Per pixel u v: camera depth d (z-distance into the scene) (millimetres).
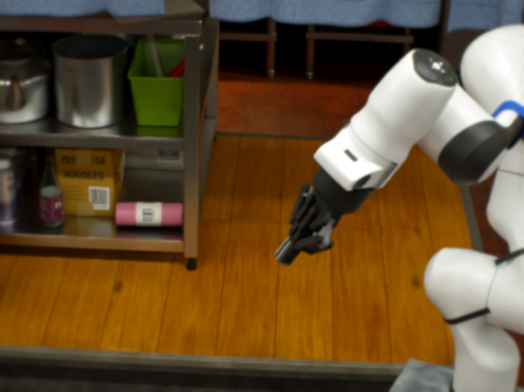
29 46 3762
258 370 3270
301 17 2978
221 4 2978
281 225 3890
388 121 1635
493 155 1682
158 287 3563
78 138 3465
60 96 3488
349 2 2962
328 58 5800
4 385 3366
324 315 3460
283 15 2984
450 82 1625
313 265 3689
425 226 3908
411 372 2510
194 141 3452
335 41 5992
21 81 3462
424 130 1649
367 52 5880
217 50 4227
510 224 2091
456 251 2156
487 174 1702
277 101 5358
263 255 3731
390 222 3924
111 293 3528
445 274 2131
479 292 2101
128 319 3417
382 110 1637
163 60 3713
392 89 1629
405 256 3746
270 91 5449
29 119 3517
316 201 1750
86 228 3648
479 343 2153
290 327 3405
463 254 2143
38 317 3411
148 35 3688
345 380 3313
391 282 3617
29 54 3514
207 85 3803
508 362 2160
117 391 3358
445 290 2131
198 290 3555
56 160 3636
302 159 4290
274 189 4095
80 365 3285
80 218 3698
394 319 3450
